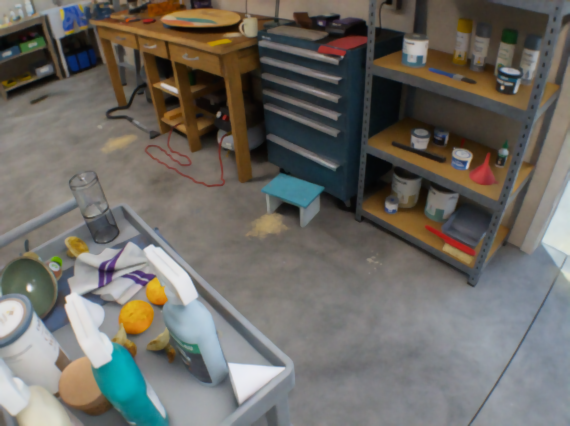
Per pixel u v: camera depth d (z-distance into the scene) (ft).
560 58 4.500
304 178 7.590
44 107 13.175
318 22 6.624
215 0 9.351
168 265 1.659
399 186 6.693
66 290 2.692
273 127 7.548
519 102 4.189
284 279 6.216
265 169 8.768
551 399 4.227
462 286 5.833
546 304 5.382
